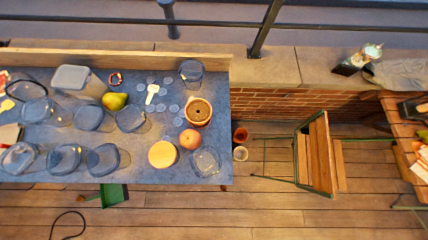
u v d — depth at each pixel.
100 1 1.990
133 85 0.603
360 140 1.421
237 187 1.299
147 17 1.917
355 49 0.818
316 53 0.803
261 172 1.343
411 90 0.741
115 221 1.198
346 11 2.037
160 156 0.419
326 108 1.127
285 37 1.862
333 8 2.050
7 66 0.619
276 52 0.799
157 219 1.209
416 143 0.697
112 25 1.860
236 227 1.205
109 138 0.533
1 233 1.156
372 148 1.436
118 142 0.529
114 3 1.984
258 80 0.741
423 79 0.760
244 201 1.265
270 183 1.315
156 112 0.568
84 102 0.575
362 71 0.765
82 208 1.222
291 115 1.300
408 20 2.008
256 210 1.246
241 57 0.783
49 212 1.207
